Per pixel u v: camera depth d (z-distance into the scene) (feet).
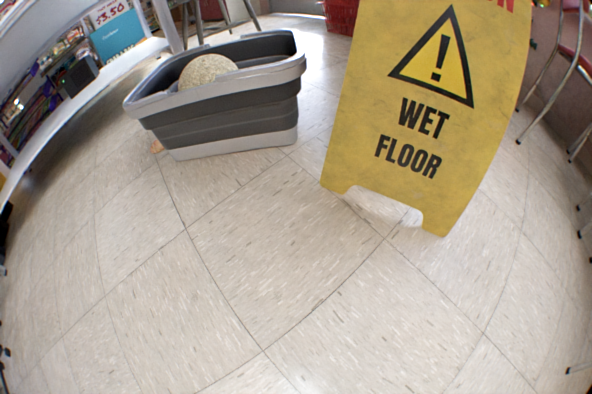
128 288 1.131
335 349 0.885
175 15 9.719
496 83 0.513
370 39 0.726
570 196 0.985
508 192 1.219
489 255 0.994
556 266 0.725
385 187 1.167
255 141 1.622
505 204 1.167
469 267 0.990
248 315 1.028
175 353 0.895
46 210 1.755
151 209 1.502
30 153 1.525
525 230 1.003
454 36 0.515
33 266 1.211
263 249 1.243
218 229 1.347
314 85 2.264
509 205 1.154
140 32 4.643
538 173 1.260
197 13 2.812
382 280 1.059
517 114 1.858
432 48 0.605
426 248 1.117
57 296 1.034
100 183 1.807
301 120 1.892
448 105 0.713
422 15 0.536
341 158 1.217
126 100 1.144
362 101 0.940
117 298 1.084
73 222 1.537
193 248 1.283
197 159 1.755
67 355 0.712
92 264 1.243
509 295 0.799
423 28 0.572
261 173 1.577
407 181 1.062
